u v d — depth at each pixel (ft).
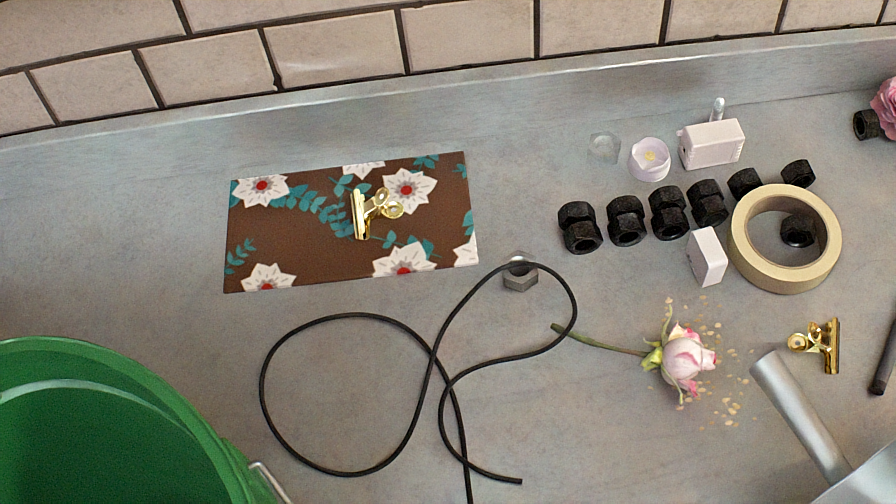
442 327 2.161
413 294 2.246
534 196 2.447
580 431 1.982
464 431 1.979
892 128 2.504
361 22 2.266
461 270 2.292
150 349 2.133
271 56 2.312
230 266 2.294
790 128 2.590
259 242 2.346
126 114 2.396
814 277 2.148
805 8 2.468
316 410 2.028
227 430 1.986
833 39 2.482
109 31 2.121
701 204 2.302
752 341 2.121
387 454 1.952
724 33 2.513
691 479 1.887
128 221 2.415
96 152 2.368
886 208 2.377
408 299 2.236
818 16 2.505
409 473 1.920
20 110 2.288
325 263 2.298
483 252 2.328
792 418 1.803
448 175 2.487
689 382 2.047
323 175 2.498
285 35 2.257
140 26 2.130
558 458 1.939
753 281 2.223
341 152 2.554
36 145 2.293
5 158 2.310
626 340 2.140
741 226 2.263
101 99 2.324
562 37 2.431
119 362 1.264
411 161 2.525
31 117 2.323
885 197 2.404
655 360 2.002
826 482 1.851
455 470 1.924
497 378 2.082
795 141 2.555
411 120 2.482
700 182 2.344
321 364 2.112
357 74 2.428
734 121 2.446
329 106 2.377
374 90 2.381
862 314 2.152
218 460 1.161
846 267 2.252
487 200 2.442
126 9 2.072
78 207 2.451
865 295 2.190
